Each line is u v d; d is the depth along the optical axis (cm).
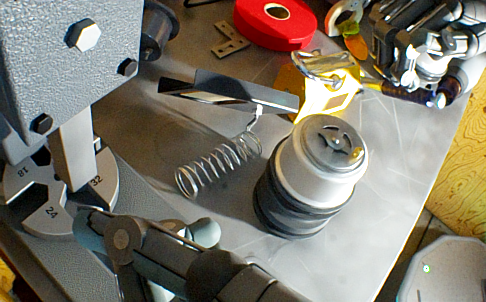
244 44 58.2
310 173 34.6
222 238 40.8
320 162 34.4
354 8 61.9
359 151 34.8
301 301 12.6
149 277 14.6
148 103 48.2
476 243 120.5
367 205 47.9
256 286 12.9
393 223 47.3
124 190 36.7
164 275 14.1
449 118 62.4
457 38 30.1
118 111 46.4
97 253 36.3
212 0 62.6
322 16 68.9
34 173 33.0
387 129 56.5
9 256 33.2
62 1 14.5
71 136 23.6
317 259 42.1
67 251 31.7
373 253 44.1
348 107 56.9
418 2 32.5
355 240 44.6
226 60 55.9
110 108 46.3
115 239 15.2
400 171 52.5
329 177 34.3
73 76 18.2
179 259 14.4
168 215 36.4
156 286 16.0
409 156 54.6
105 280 31.3
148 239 15.1
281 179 37.8
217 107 50.6
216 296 12.9
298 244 42.6
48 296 32.4
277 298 12.5
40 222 30.7
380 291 120.0
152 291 15.3
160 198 37.2
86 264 31.6
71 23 15.8
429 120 60.5
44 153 35.9
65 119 19.8
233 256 14.2
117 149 43.5
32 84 16.0
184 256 14.5
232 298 12.6
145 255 14.6
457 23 31.8
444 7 30.8
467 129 125.3
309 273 40.9
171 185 42.8
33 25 13.9
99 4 16.5
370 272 42.6
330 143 35.6
